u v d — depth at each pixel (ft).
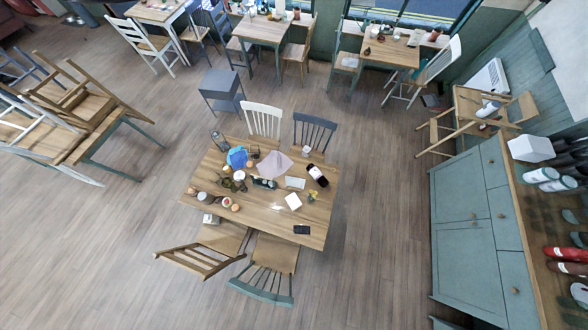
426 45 7.582
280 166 4.715
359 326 5.199
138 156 7.729
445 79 9.051
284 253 4.717
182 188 7.080
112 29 11.954
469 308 4.175
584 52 4.455
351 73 7.875
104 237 6.327
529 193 3.869
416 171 7.280
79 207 6.799
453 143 7.832
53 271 5.891
